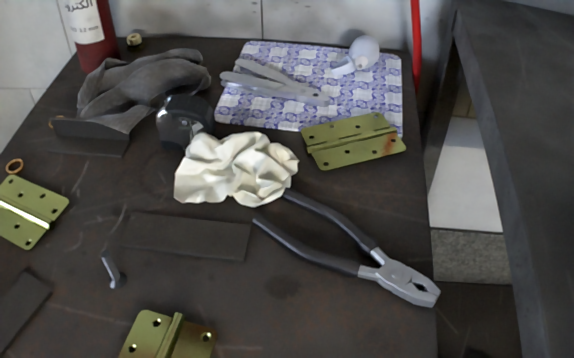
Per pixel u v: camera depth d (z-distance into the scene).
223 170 0.500
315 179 0.498
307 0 0.649
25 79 0.804
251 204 0.471
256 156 0.485
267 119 0.561
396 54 0.667
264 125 0.553
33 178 0.499
